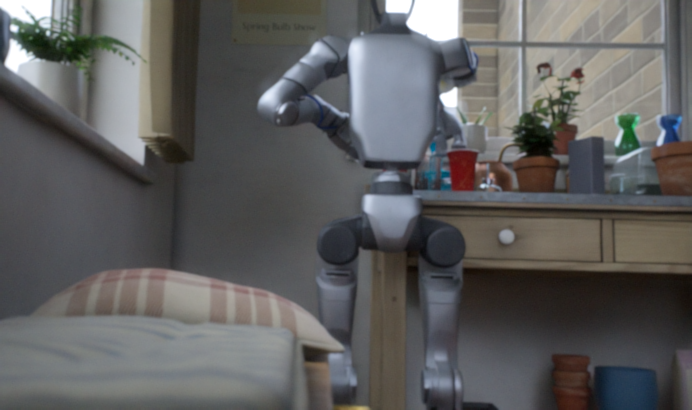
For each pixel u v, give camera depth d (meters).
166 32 1.645
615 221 1.742
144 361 0.312
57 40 1.391
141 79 1.679
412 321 2.211
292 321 0.897
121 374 0.289
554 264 1.726
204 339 0.566
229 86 2.291
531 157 1.827
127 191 1.709
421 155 1.566
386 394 1.676
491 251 1.727
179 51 1.740
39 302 1.209
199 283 0.926
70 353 0.386
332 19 2.325
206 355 0.392
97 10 1.898
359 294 2.218
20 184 1.123
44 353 0.374
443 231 1.561
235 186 2.252
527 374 2.198
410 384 2.187
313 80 1.588
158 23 1.640
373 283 2.115
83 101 1.394
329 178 2.261
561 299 2.228
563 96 2.376
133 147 1.856
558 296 2.229
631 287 2.237
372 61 1.578
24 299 1.150
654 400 1.953
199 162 2.259
